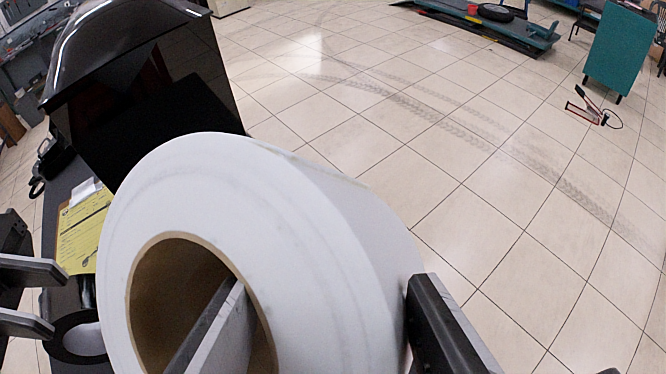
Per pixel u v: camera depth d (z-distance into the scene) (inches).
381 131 71.72
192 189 3.91
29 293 48.29
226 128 14.61
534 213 52.31
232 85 94.71
